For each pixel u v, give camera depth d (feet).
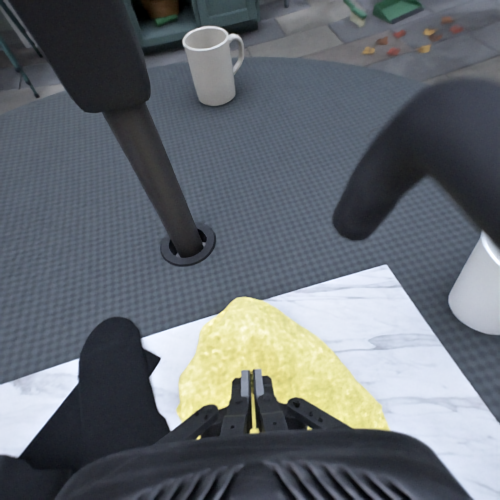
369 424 0.983
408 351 1.121
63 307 1.359
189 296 1.328
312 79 2.194
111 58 0.777
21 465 0.953
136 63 0.807
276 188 1.647
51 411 1.130
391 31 7.337
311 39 7.566
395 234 1.409
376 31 7.392
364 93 2.037
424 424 1.003
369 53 6.899
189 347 1.198
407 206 1.492
